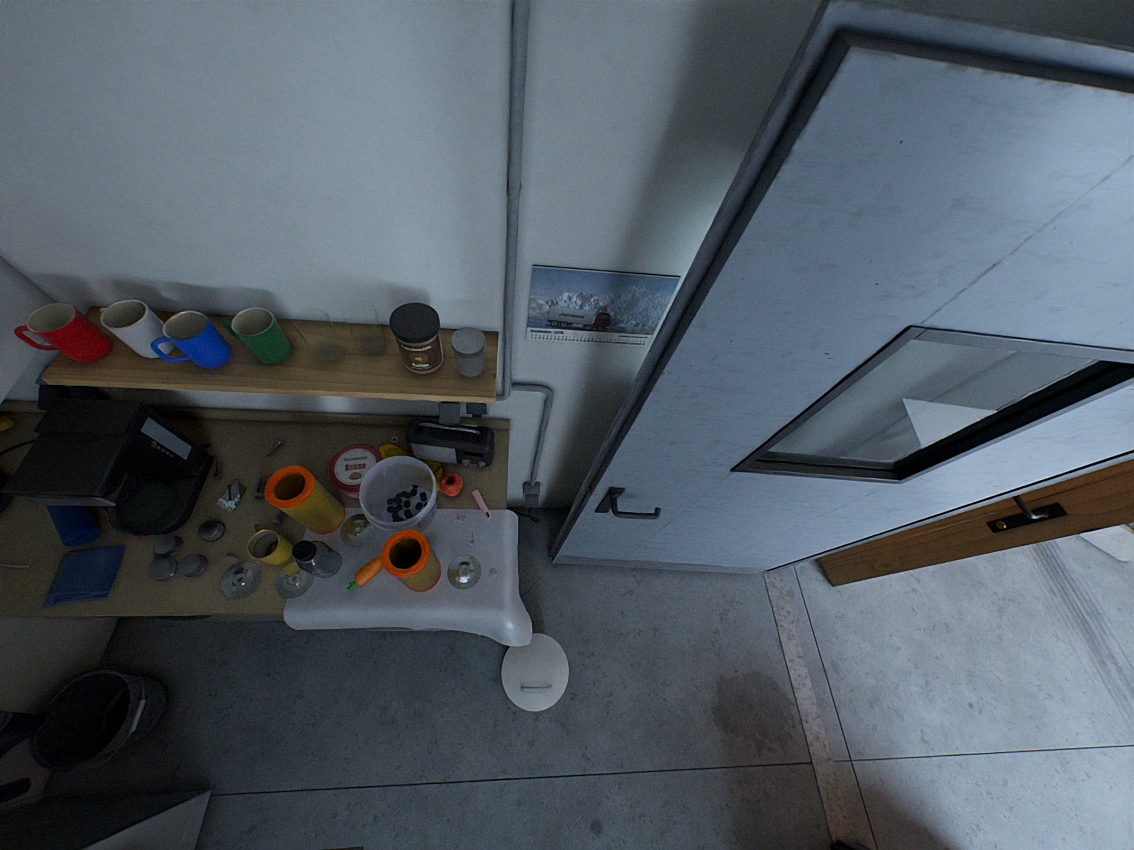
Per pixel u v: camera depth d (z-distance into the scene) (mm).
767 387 735
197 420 1342
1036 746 1969
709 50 564
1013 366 1158
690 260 864
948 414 1324
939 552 1681
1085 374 730
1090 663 2188
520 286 915
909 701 2002
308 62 567
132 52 554
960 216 450
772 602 2154
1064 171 407
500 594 1189
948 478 1050
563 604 2039
